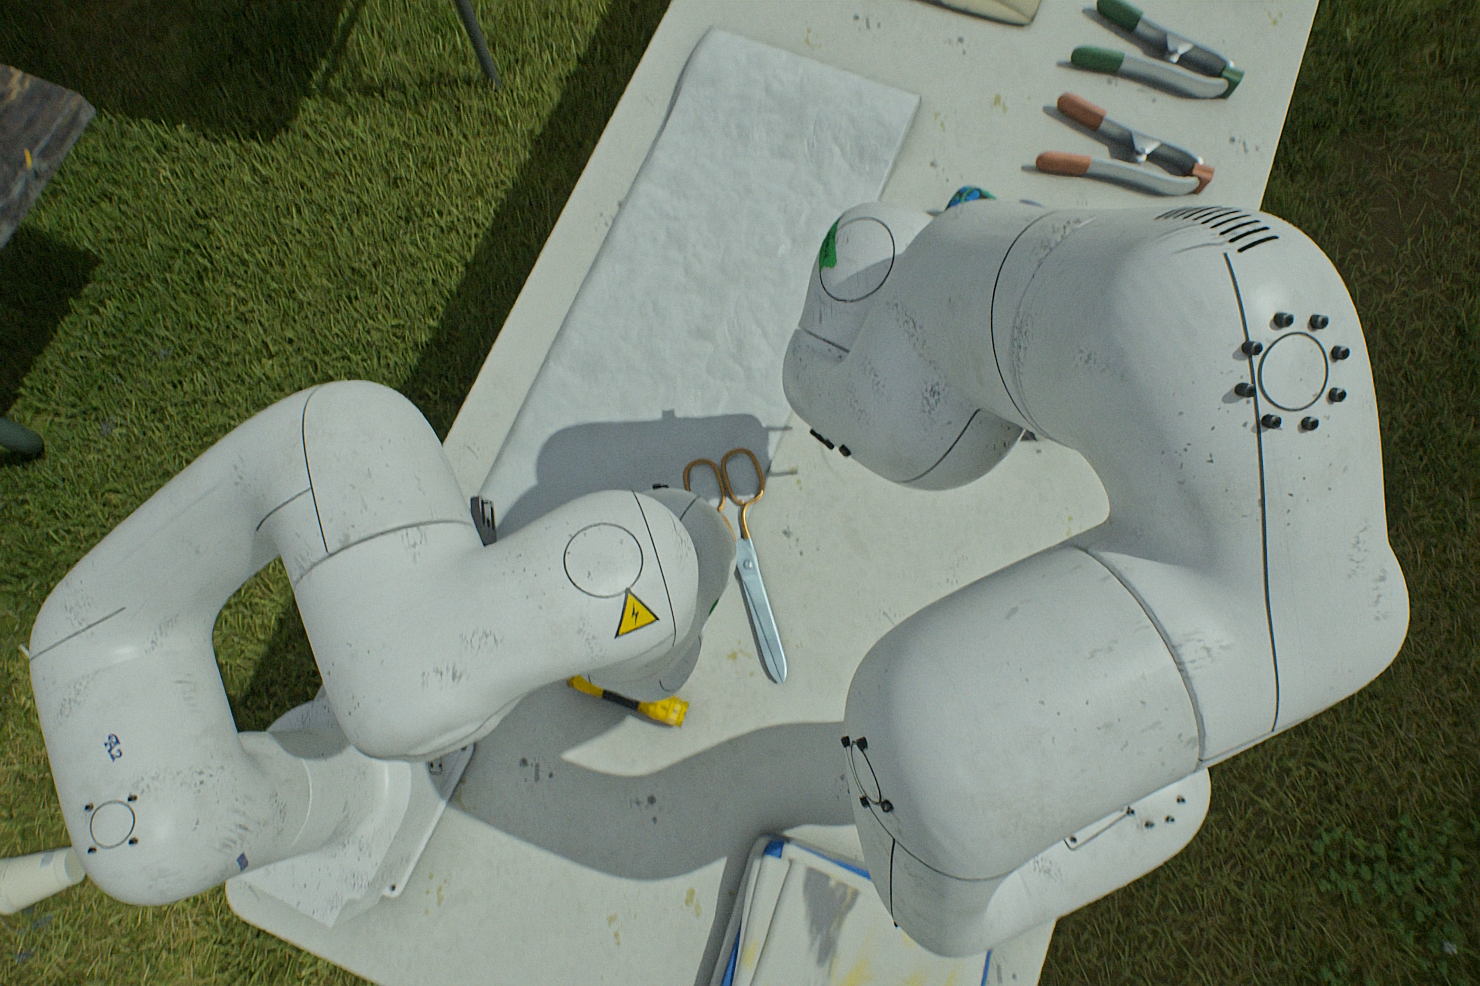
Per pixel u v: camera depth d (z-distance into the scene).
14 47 1.712
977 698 0.233
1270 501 0.220
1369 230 1.612
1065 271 0.248
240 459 0.361
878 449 0.353
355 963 0.641
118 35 1.747
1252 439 0.216
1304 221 1.616
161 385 1.532
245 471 0.360
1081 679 0.231
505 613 0.336
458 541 0.360
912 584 0.709
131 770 0.406
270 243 1.614
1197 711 0.234
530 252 1.579
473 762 0.677
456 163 1.638
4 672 1.429
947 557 0.715
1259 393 0.212
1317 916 1.316
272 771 0.476
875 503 0.727
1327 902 1.301
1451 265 1.581
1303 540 0.224
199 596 0.432
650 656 0.382
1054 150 0.812
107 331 1.560
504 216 1.598
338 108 1.660
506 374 0.760
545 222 1.600
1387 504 1.479
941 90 0.830
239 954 1.289
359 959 0.642
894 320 0.343
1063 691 0.231
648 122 0.824
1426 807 1.354
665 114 0.826
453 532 0.361
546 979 0.637
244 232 1.592
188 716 0.430
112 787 0.402
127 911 1.334
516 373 0.760
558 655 0.341
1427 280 1.585
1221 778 1.352
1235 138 0.813
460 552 0.355
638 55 1.698
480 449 0.742
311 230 1.610
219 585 0.432
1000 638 0.241
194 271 1.555
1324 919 1.315
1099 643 0.234
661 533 0.364
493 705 0.345
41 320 1.554
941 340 0.317
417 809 0.617
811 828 0.662
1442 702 1.387
